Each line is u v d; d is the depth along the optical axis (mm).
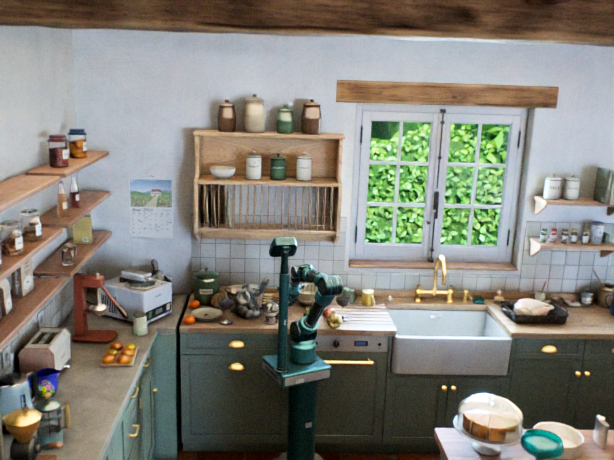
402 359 4250
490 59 4470
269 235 4682
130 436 3611
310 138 4539
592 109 4572
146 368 4075
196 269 4748
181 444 4552
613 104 4568
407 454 4517
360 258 4882
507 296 4847
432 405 4382
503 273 4838
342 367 4296
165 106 4478
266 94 4479
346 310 4530
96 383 3417
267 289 4777
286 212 4679
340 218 4427
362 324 4290
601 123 4597
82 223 4214
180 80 4440
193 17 2093
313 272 3762
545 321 4386
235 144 4533
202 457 4409
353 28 2117
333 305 4617
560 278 4849
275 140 4535
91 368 3582
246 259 4741
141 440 3913
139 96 4457
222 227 4679
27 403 2967
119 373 3535
